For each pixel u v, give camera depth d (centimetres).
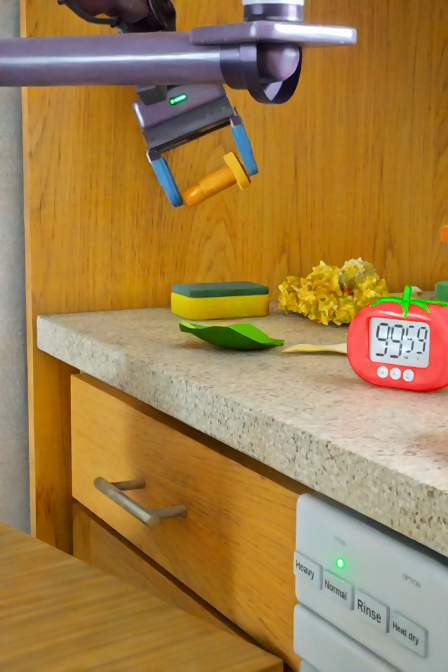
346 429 86.9
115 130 140.0
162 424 116.4
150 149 130.3
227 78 60.6
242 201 148.2
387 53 153.8
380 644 79.8
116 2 124.2
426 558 75.5
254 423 92.9
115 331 128.0
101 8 122.0
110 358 119.0
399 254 159.0
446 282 124.1
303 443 86.4
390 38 153.7
